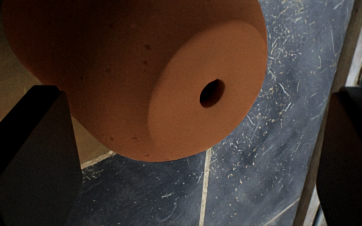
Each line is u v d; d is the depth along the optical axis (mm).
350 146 79
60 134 94
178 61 128
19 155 74
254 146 2329
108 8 127
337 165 87
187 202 2099
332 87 2699
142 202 1833
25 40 163
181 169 1928
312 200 3218
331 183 91
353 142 77
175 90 134
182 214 2119
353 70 2606
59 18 140
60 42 140
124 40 124
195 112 147
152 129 137
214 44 134
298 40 2140
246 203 2602
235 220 2603
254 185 2563
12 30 173
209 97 154
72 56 135
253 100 166
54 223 90
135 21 124
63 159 96
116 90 129
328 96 2743
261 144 2377
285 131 2522
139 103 130
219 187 2261
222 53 139
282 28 1984
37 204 81
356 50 2499
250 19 141
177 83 133
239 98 159
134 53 125
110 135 142
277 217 3107
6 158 71
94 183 1566
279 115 2363
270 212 2959
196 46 129
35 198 81
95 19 128
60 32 139
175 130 145
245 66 151
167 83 130
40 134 83
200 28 127
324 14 2209
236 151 2211
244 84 156
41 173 83
